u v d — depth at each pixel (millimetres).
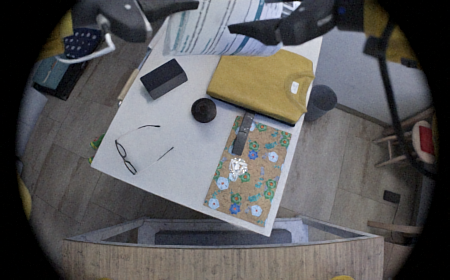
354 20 148
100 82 1577
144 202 1349
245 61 671
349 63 1088
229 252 562
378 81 1114
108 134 639
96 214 1316
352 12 143
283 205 1367
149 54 778
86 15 155
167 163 620
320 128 1516
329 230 879
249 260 558
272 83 648
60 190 1347
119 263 543
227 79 651
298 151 1466
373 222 1281
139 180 604
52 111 1505
